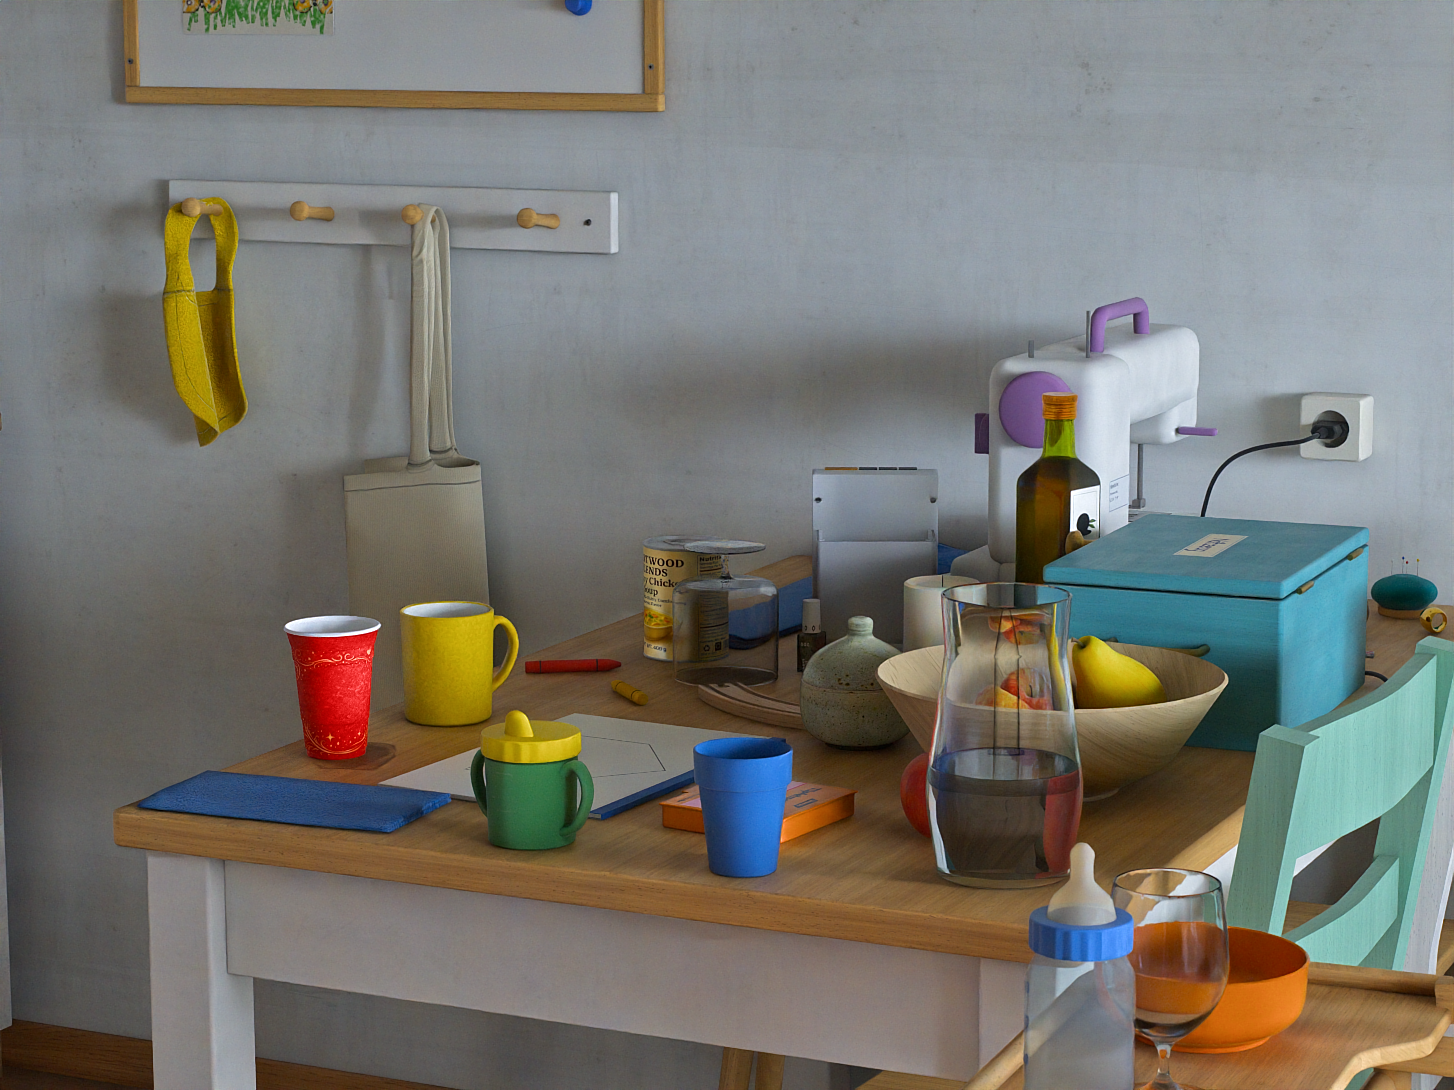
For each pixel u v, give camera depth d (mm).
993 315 3650
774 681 3109
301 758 2808
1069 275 3606
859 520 3226
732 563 3832
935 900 2374
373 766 2779
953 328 3672
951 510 3706
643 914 2487
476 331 3929
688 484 3841
